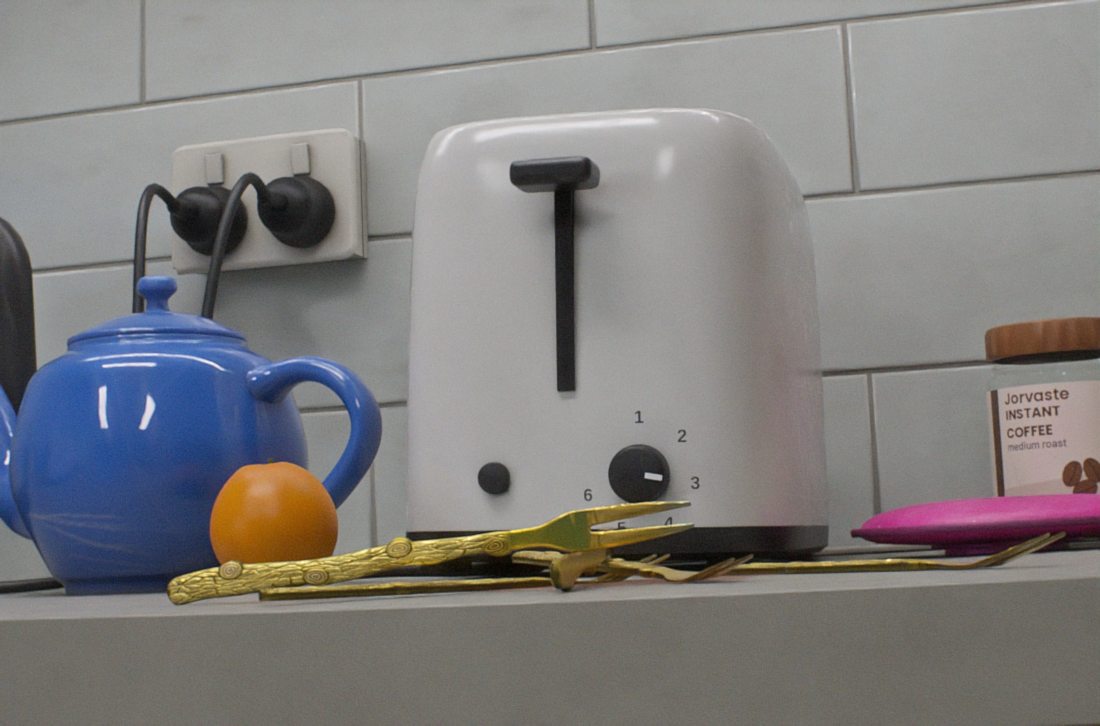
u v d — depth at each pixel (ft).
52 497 2.523
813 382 2.742
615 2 3.494
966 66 3.308
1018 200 3.257
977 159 3.284
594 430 2.312
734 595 1.319
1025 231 3.247
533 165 2.287
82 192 3.745
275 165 3.515
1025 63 3.281
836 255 3.330
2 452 2.825
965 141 3.293
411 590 1.646
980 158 3.283
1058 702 1.252
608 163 2.367
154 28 3.746
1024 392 2.788
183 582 1.711
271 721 1.399
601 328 2.328
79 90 3.775
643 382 2.306
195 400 2.539
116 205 3.721
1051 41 3.273
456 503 2.350
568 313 2.333
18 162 3.794
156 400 2.520
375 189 3.577
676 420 2.294
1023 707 1.258
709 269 2.328
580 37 3.504
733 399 2.313
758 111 3.398
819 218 3.346
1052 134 3.254
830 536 3.275
